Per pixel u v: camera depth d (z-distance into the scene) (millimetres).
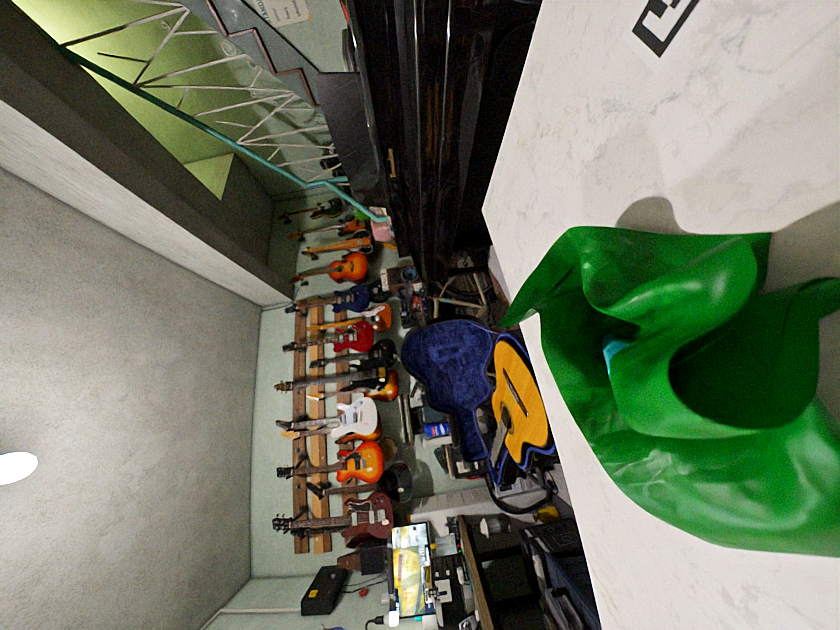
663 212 112
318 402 2225
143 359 1324
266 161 1881
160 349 1442
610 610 178
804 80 57
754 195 75
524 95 211
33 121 687
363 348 2106
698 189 94
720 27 71
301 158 2679
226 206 2253
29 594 687
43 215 911
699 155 91
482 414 1758
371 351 2272
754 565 81
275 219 3090
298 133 2404
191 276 1765
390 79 607
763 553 78
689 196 98
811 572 66
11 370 758
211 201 2060
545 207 214
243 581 1653
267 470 2040
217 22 1032
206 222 1546
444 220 902
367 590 1540
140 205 1137
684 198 101
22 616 670
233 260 1775
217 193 2224
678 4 82
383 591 1516
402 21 454
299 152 2606
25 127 692
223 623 1285
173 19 1401
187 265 1698
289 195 3148
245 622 1299
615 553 172
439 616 1054
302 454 2062
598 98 135
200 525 1451
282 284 2461
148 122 1966
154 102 1309
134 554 1032
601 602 191
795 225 65
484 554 1339
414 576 1404
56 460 840
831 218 57
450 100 501
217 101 1967
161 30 1434
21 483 724
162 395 1403
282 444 2117
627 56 110
